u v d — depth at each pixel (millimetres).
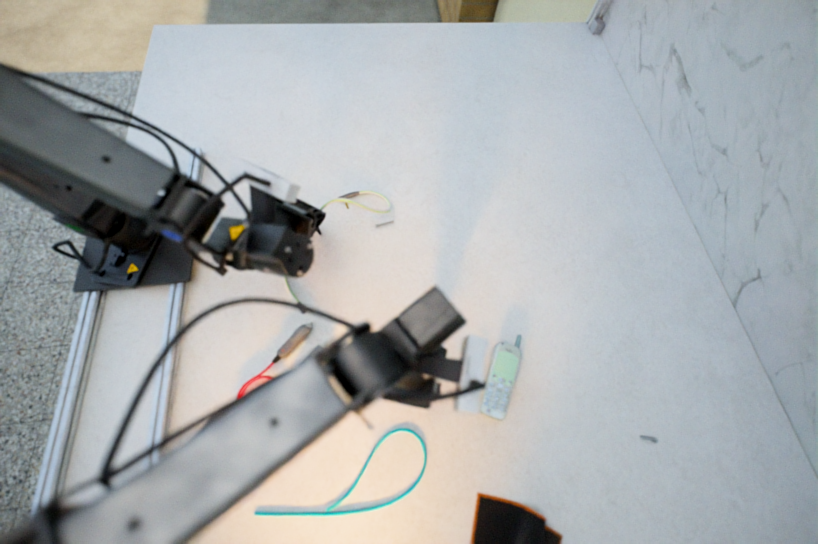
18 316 1379
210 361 545
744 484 539
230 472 217
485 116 797
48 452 465
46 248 1495
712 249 690
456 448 526
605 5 905
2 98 255
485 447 529
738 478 542
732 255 651
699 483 534
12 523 1132
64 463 472
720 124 648
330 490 492
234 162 416
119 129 1764
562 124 807
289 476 494
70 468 477
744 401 590
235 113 741
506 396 538
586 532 497
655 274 672
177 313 550
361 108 775
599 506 511
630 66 854
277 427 233
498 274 644
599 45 932
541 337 604
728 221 652
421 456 518
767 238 588
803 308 547
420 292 618
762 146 581
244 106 750
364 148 733
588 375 585
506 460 525
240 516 472
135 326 556
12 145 262
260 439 228
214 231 414
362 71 821
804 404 560
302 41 844
